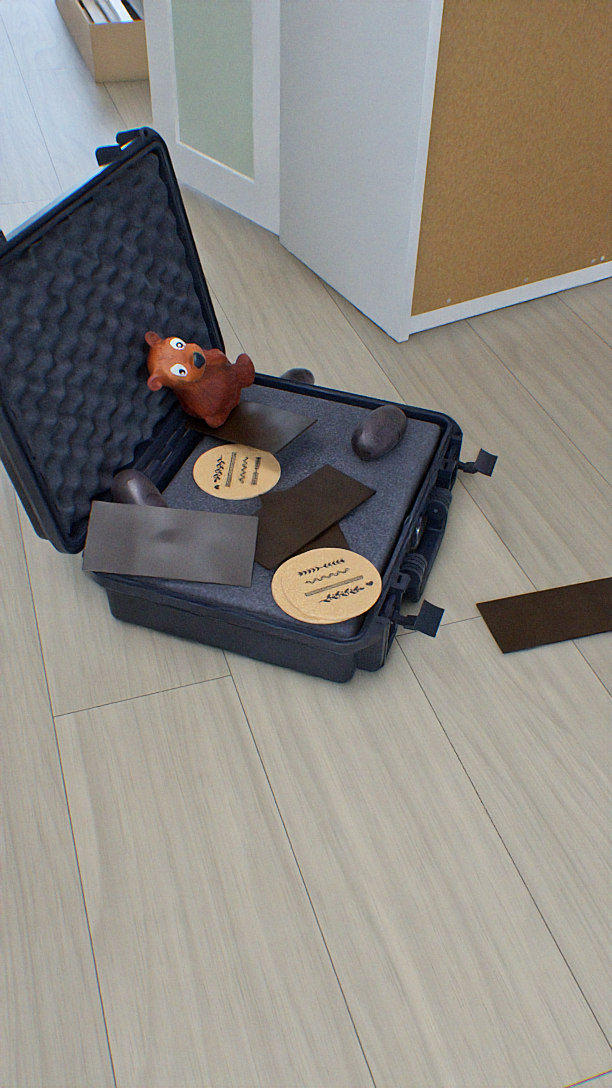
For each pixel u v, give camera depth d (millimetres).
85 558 991
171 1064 725
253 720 959
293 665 996
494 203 1425
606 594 1091
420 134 1278
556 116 1385
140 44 2314
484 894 830
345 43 1356
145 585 979
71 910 811
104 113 2190
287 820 878
